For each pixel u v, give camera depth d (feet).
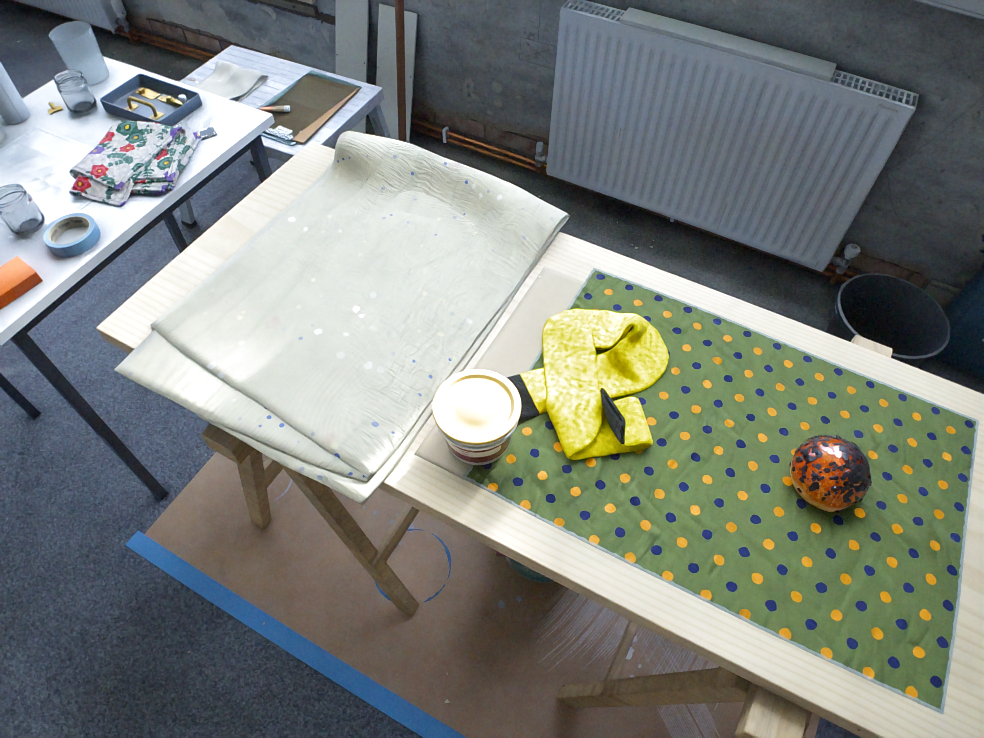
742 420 3.320
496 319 3.684
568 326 3.594
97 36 10.353
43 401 6.233
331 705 4.738
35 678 4.779
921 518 3.014
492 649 4.989
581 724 4.690
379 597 5.207
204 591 5.201
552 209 4.109
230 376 3.404
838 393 3.426
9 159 4.551
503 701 4.774
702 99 6.162
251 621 5.074
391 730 4.650
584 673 4.896
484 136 8.316
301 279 3.822
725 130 6.296
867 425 3.312
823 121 5.754
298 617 5.102
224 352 3.499
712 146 6.465
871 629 2.716
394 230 4.073
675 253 7.545
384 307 3.704
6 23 10.654
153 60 9.901
